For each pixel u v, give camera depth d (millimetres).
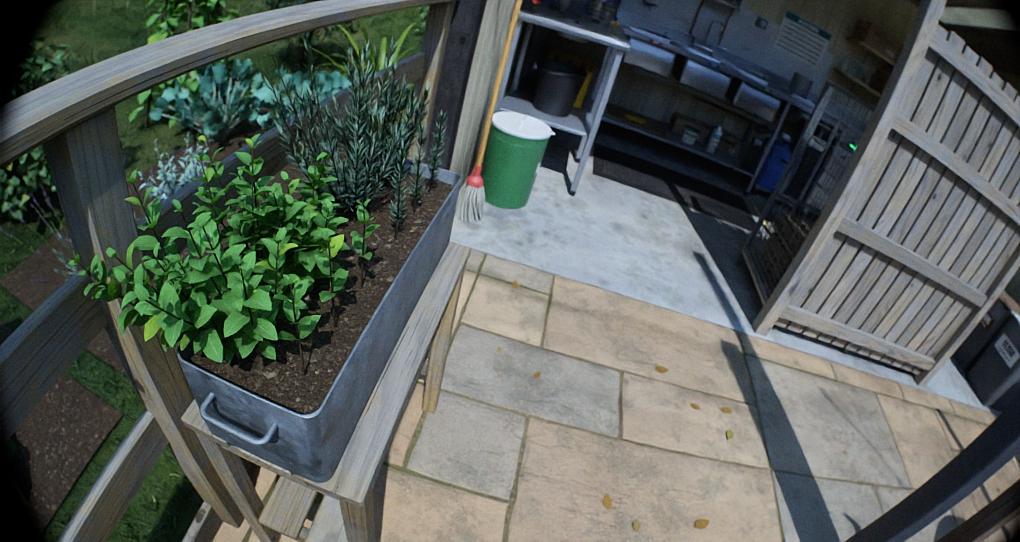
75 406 916
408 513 1039
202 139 489
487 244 2020
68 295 364
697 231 2696
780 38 3208
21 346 295
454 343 1532
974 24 2330
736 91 3116
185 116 1839
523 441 1306
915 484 1451
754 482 1348
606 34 2163
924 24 1097
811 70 3301
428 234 740
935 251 1632
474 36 1492
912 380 2088
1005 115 1187
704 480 1323
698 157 3944
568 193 2613
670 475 1315
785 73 3377
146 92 2067
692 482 1309
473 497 1122
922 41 1136
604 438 1375
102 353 1085
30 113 228
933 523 1283
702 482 1315
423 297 840
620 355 1687
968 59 1109
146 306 285
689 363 1746
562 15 2441
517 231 2163
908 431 1723
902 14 2755
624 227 2471
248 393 420
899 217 1598
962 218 1506
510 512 1118
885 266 1752
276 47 3996
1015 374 1886
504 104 2474
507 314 1710
